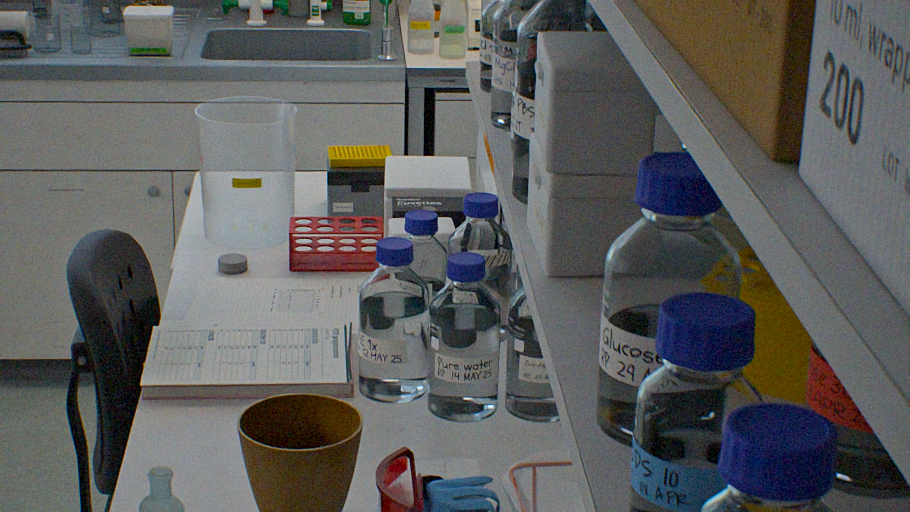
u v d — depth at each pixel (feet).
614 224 4.264
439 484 6.481
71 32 14.559
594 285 4.261
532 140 4.524
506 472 7.064
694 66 2.467
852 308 1.612
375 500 6.813
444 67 13.631
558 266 4.294
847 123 1.790
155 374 7.735
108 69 13.469
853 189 1.765
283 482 6.191
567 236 4.266
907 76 1.591
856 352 1.546
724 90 2.284
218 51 14.811
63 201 13.893
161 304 14.275
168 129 13.719
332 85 13.662
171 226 14.025
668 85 2.440
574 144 4.182
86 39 14.358
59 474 13.042
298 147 13.838
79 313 7.666
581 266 4.299
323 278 9.137
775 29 2.028
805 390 3.609
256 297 8.838
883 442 1.469
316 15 14.908
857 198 1.750
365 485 6.931
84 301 7.672
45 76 13.461
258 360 7.906
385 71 13.604
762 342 3.629
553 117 4.156
